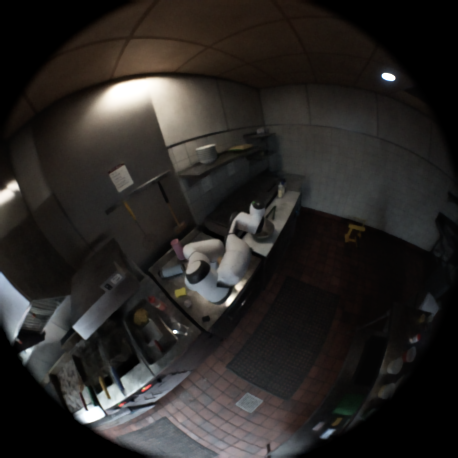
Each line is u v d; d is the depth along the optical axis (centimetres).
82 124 42.4
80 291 43.2
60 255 51.5
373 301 92.4
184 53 44.2
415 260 73.0
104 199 75.8
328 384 45.4
